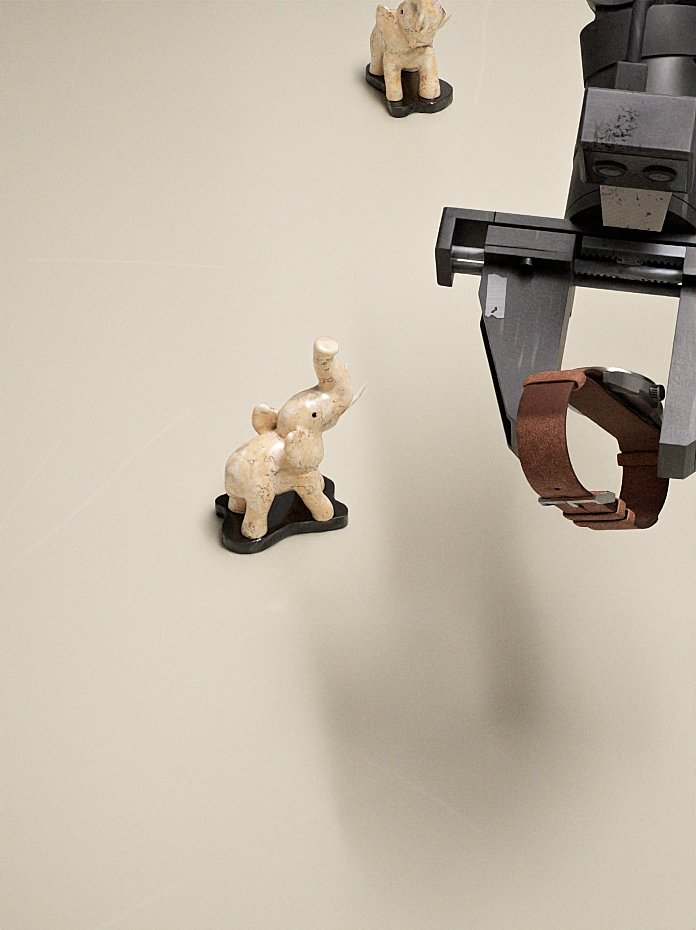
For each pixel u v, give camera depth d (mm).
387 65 1421
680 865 950
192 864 953
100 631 1064
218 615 1072
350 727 1014
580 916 929
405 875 947
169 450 1169
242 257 1307
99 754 1002
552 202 1350
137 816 974
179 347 1239
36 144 1406
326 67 1478
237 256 1307
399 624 1066
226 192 1361
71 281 1289
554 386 841
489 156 1391
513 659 1047
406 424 1184
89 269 1298
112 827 969
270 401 1200
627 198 881
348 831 966
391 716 1019
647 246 898
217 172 1379
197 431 1181
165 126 1421
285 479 1092
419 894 939
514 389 869
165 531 1119
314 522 1113
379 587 1086
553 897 937
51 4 1548
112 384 1213
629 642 1055
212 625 1066
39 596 1083
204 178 1373
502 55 1488
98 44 1504
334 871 949
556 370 880
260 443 1088
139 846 961
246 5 1545
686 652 1050
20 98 1450
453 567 1097
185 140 1408
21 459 1164
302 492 1099
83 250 1313
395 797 981
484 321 888
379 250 1311
